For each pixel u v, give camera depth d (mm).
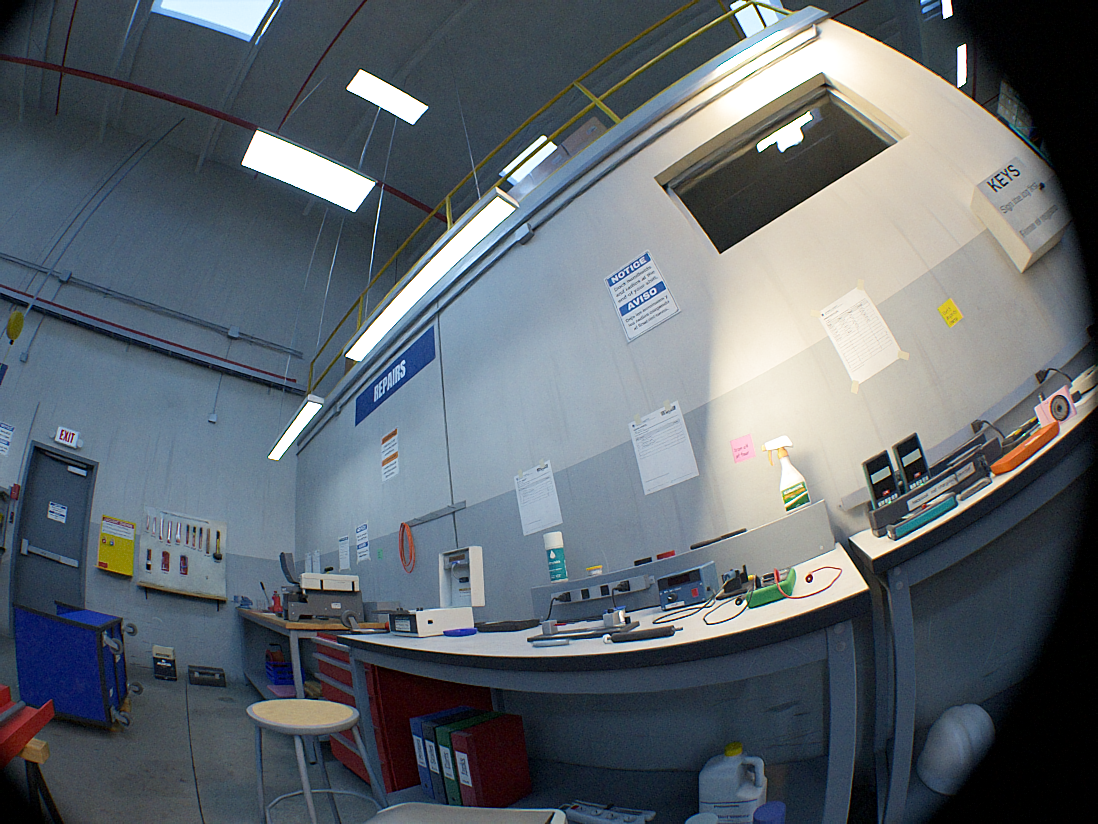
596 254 1738
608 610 712
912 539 310
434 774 877
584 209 1865
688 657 407
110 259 3266
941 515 299
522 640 840
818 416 883
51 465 2185
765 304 1086
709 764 530
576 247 1848
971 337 454
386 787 972
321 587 1991
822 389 886
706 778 487
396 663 928
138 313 3487
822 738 495
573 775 937
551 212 2025
